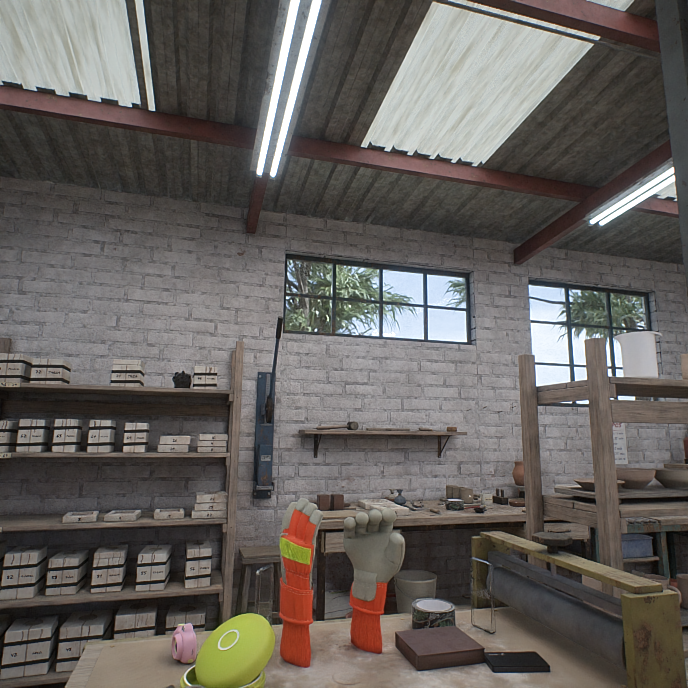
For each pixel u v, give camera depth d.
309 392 3.493
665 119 2.783
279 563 2.985
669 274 4.587
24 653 2.515
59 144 2.950
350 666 1.095
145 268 3.328
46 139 2.902
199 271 3.421
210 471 3.231
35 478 2.962
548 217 3.884
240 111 2.726
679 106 1.051
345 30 2.201
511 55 2.385
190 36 2.226
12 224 3.149
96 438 2.792
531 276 4.170
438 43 2.282
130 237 3.333
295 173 3.252
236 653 0.963
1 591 2.536
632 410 1.577
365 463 3.524
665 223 3.963
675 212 3.595
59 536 2.944
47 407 3.011
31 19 2.141
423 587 2.944
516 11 2.005
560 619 1.178
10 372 2.747
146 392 2.929
